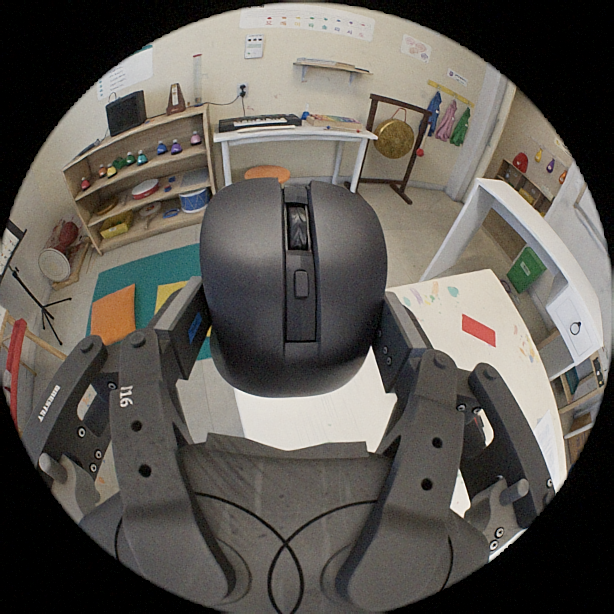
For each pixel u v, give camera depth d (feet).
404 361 0.228
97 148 2.242
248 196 0.289
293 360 0.261
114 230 4.088
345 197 0.322
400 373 0.238
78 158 2.118
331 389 0.301
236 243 0.260
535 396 1.245
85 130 2.224
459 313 1.621
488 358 1.425
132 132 2.422
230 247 0.258
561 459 0.840
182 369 0.232
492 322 1.611
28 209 2.134
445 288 1.743
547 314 4.178
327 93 3.789
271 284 0.255
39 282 3.019
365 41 2.444
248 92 3.382
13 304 1.961
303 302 0.263
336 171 5.609
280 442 1.090
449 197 7.024
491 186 2.321
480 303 1.707
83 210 3.181
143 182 3.988
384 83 3.593
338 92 3.793
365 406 1.222
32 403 2.062
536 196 6.100
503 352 1.462
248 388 0.282
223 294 0.250
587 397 1.893
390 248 4.882
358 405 1.223
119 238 4.193
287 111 4.052
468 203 2.686
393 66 3.095
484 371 0.187
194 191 4.358
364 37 2.328
